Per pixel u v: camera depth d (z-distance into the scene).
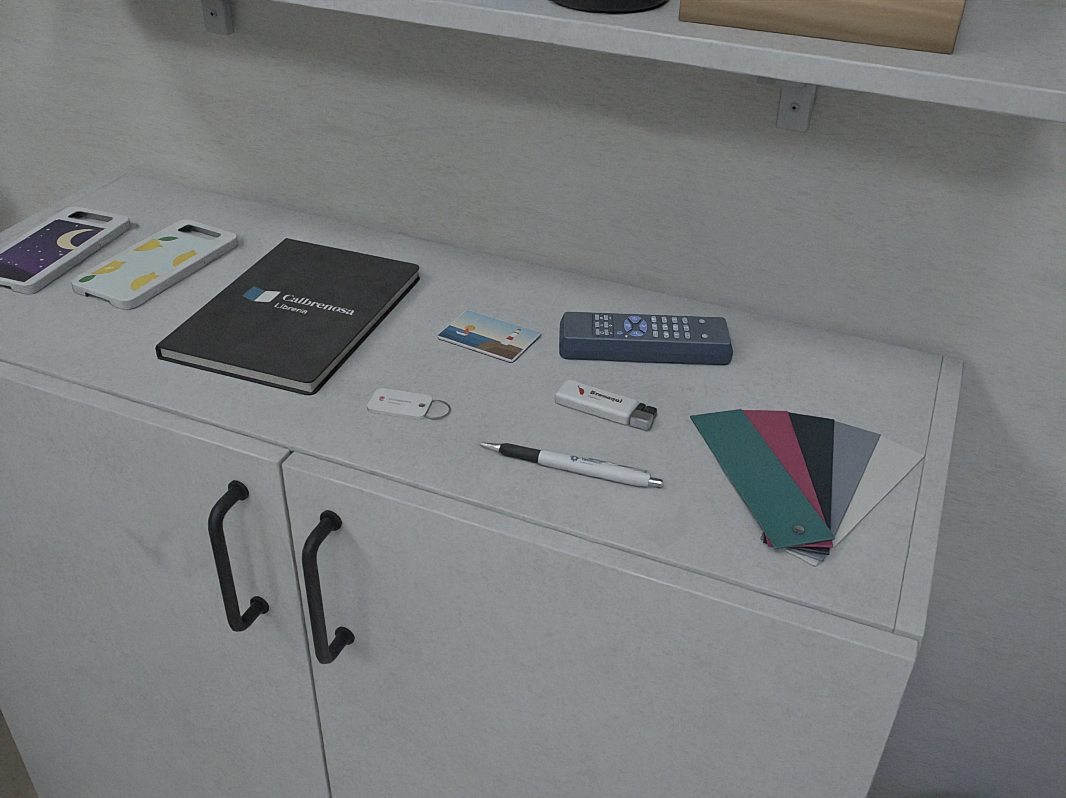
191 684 1.008
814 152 0.870
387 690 0.881
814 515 0.723
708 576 0.694
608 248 0.997
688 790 0.793
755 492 0.744
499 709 0.833
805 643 0.664
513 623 0.768
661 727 0.766
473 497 0.745
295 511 0.798
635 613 0.711
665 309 0.963
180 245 1.018
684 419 0.827
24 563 1.009
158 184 1.155
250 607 0.874
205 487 0.827
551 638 0.760
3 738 1.570
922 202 0.857
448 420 0.818
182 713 1.048
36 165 1.243
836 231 0.899
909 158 0.842
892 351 0.914
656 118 0.908
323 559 0.817
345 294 0.944
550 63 0.919
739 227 0.933
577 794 0.854
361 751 0.951
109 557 0.941
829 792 0.732
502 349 0.896
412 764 0.929
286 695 0.950
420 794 0.951
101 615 1.005
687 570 0.698
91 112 1.163
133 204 1.113
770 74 0.641
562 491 0.753
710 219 0.939
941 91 0.608
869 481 0.766
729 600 0.673
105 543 0.931
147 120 1.137
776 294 0.954
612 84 0.907
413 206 1.060
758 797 0.765
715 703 0.728
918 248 0.879
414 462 0.775
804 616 0.664
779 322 0.949
